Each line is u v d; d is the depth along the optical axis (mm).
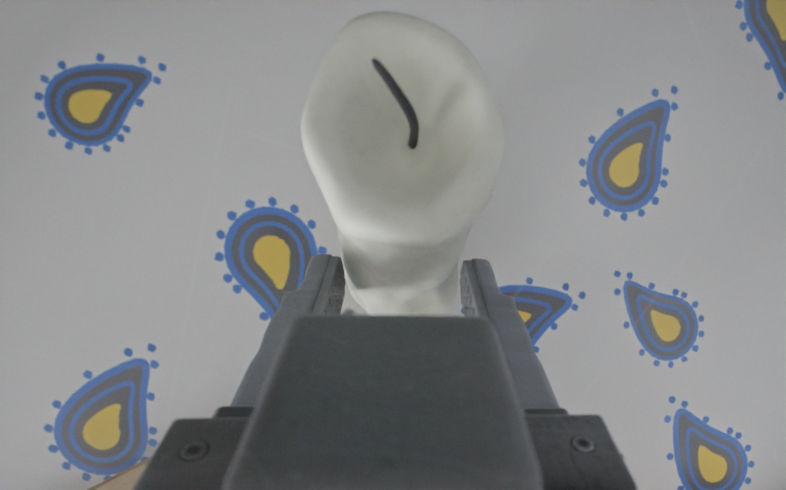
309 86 185
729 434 229
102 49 174
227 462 67
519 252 204
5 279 179
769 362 227
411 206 91
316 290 135
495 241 202
